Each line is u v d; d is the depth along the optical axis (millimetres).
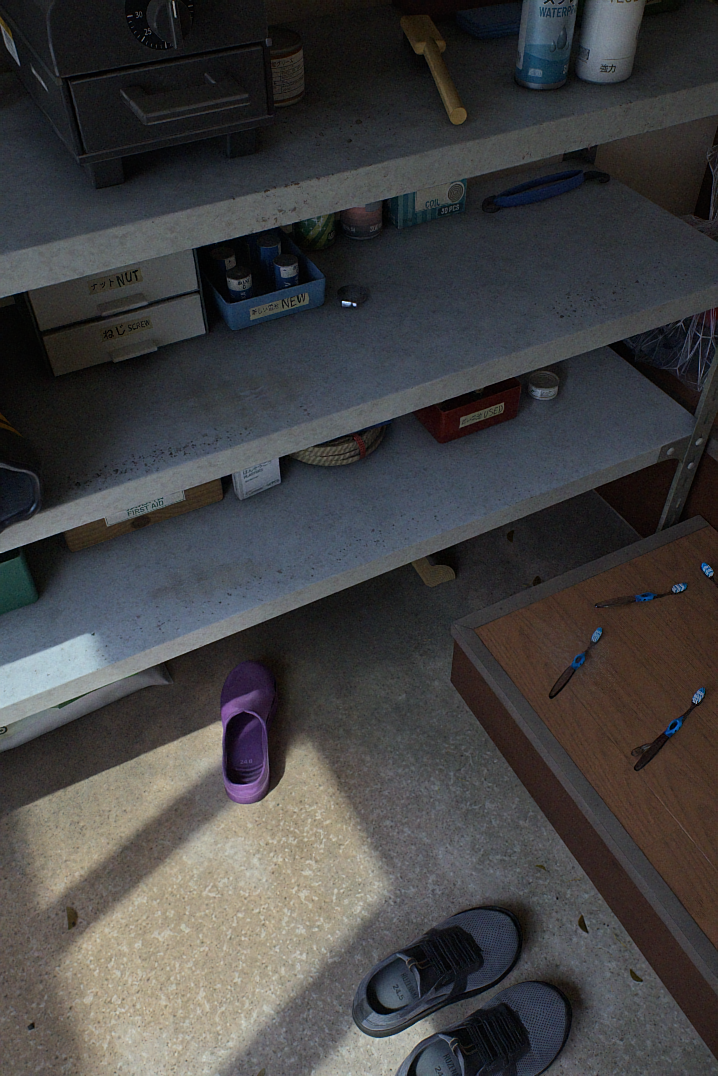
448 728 1566
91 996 1273
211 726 1574
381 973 1264
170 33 760
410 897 1364
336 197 912
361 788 1489
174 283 1151
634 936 1307
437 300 1282
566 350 1237
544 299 1281
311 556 1349
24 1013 1259
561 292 1293
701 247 1376
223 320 1253
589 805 1281
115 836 1436
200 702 1608
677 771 1318
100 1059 1218
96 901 1365
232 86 798
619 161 1723
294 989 1277
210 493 1412
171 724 1577
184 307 1181
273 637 1706
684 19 1200
